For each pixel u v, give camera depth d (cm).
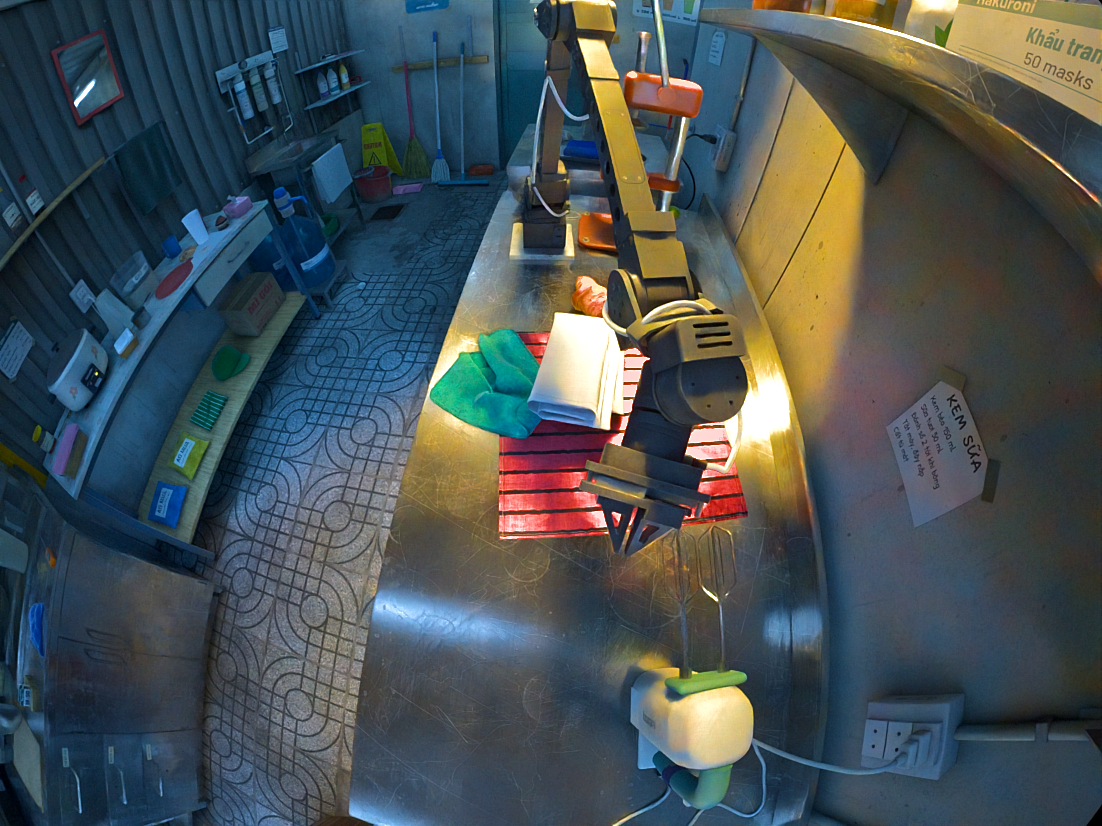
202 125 102.7
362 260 220.5
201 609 90.4
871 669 25.5
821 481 45.9
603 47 29.2
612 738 34.0
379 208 261.4
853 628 31.4
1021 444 13.5
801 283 53.8
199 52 72.5
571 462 54.7
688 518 50.0
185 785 41.4
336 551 124.0
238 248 116.4
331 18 148.9
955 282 21.6
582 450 55.8
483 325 69.4
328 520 130.4
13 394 34.7
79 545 42.4
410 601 43.3
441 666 38.9
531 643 41.1
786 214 56.7
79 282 61.7
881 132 25.8
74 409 57.7
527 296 74.0
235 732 75.2
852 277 40.1
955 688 12.6
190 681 72.6
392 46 191.6
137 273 81.8
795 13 11.8
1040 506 10.2
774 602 42.7
